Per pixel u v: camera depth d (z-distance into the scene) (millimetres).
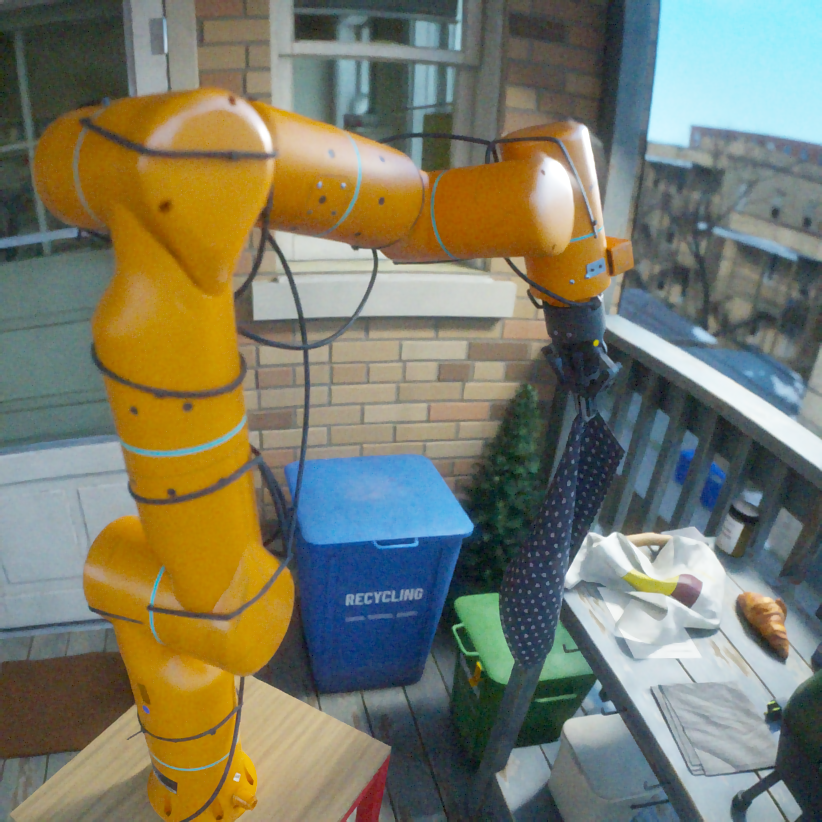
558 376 774
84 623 2276
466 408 1927
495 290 1637
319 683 1980
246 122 319
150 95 314
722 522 1260
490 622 1573
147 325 386
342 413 1903
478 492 1877
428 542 1610
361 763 928
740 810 686
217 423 452
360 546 1595
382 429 1953
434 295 1637
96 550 634
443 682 2040
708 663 886
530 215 504
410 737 1859
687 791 718
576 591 1026
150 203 322
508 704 1344
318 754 943
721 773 731
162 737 747
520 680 1274
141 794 895
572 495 830
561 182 510
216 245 357
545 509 866
